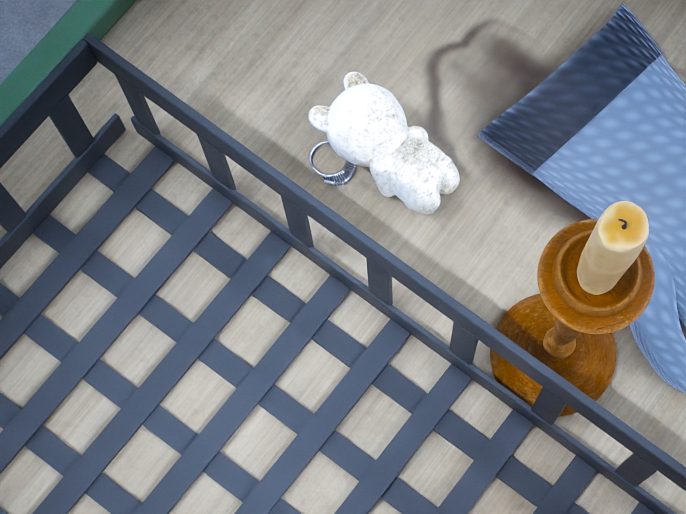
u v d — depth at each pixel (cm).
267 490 48.8
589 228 37.3
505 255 52.0
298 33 54.1
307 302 50.7
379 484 49.0
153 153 52.1
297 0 54.5
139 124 51.3
